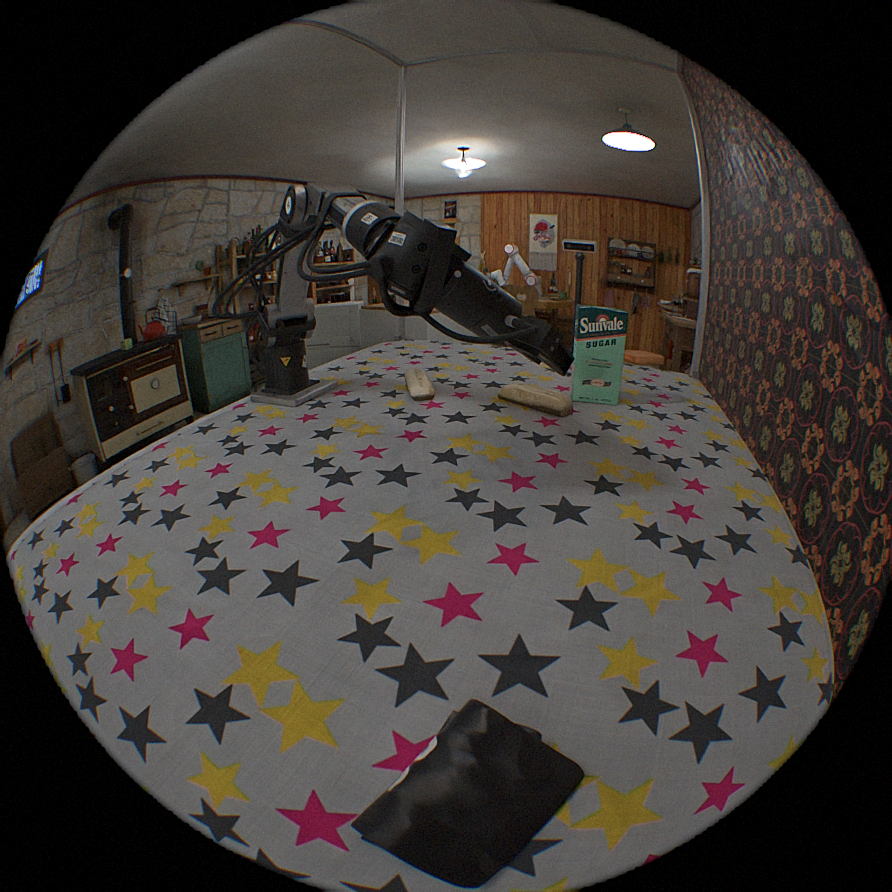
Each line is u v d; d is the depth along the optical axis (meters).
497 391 0.739
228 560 0.307
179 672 0.191
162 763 0.116
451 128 2.332
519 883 0.080
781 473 0.385
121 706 0.141
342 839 0.110
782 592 0.244
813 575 0.249
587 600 0.277
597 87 1.320
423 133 2.441
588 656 0.229
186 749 0.137
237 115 1.431
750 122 0.262
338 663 0.225
